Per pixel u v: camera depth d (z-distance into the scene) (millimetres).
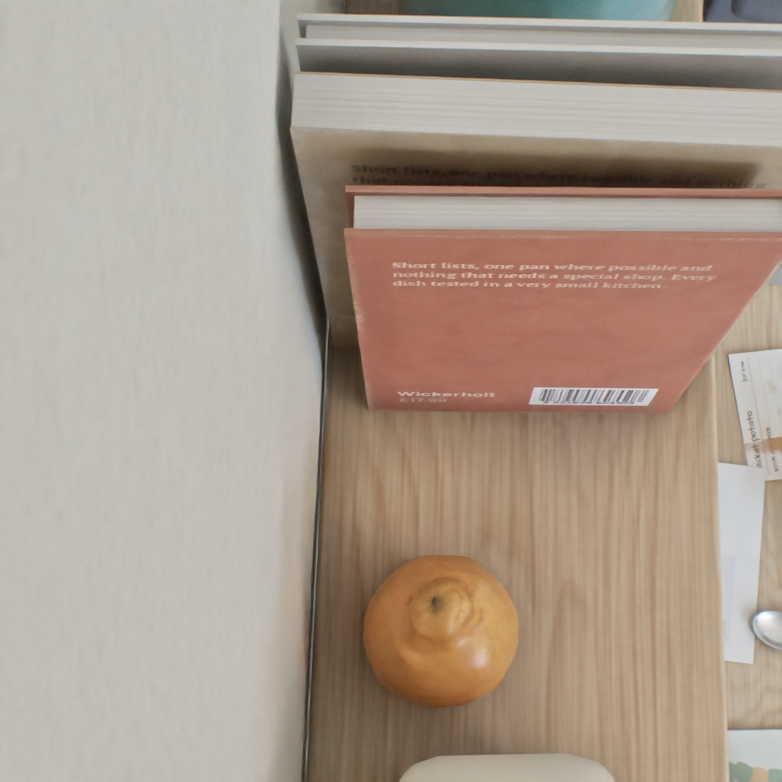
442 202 446
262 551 442
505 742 620
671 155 444
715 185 465
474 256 458
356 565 644
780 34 449
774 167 449
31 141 176
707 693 626
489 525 649
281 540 501
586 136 436
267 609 462
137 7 236
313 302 611
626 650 631
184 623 300
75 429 202
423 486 654
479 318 522
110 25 217
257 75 397
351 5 729
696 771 616
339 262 556
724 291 489
